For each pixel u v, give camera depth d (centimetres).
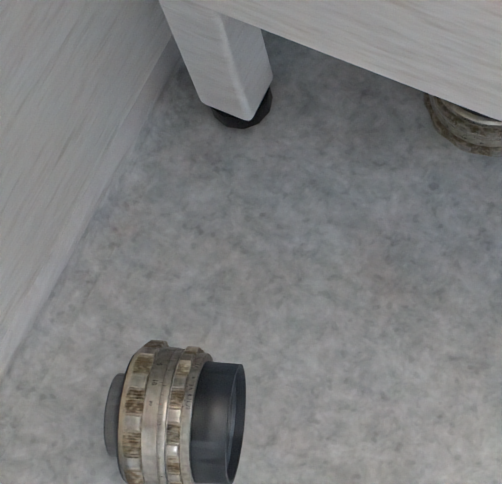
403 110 41.8
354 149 41.4
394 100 42.0
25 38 30.9
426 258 40.2
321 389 38.8
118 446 33.2
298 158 41.3
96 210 39.5
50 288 38.1
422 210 40.7
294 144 41.4
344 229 40.5
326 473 38.0
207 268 40.1
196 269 40.1
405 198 40.9
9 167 32.9
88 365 39.0
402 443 38.3
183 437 33.1
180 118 41.7
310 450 38.2
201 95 39.8
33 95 32.6
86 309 39.6
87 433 38.4
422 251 40.3
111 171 39.1
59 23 32.4
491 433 38.4
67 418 38.5
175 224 40.5
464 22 24.6
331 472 38.0
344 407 38.7
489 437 38.4
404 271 40.1
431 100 39.8
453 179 41.1
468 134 39.1
